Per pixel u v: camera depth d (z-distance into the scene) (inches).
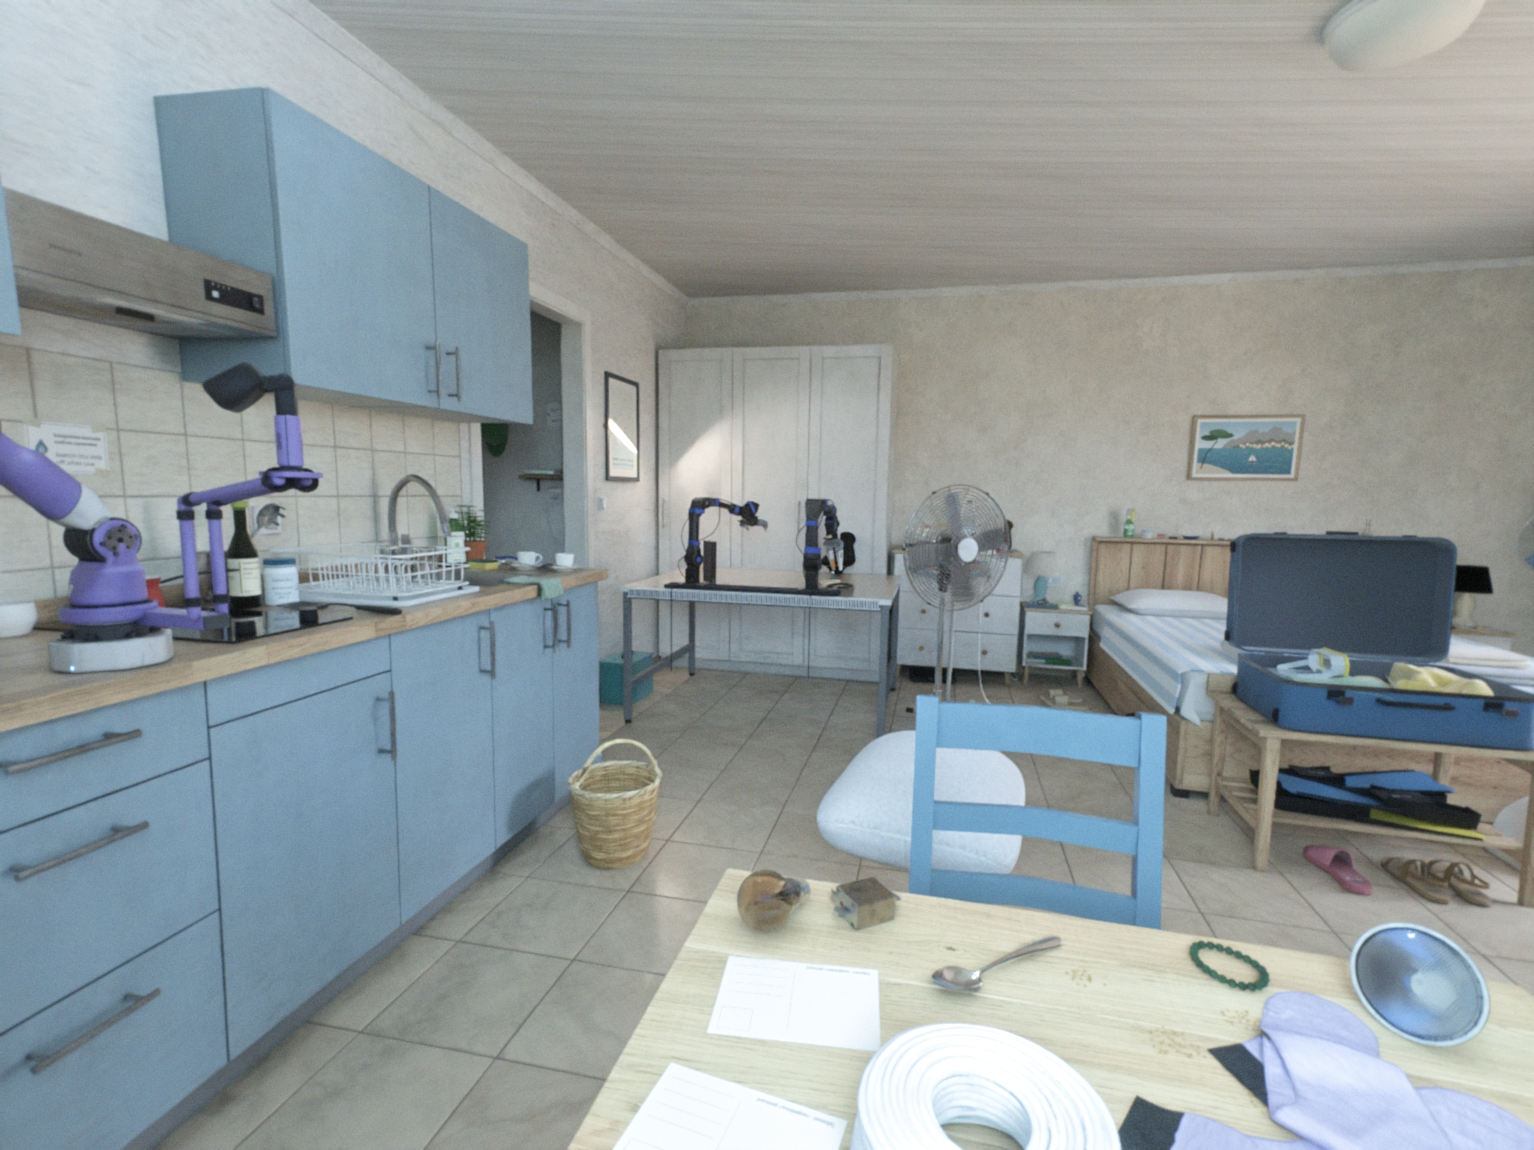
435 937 79.07
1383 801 98.99
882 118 105.88
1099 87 97.55
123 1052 49.61
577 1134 21.26
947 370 194.69
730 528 188.45
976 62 92.17
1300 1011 26.94
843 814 63.42
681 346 206.54
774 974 28.15
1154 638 143.93
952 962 29.14
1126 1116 22.20
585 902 85.71
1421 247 158.88
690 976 27.99
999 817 47.28
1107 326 185.14
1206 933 82.56
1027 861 97.28
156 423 71.50
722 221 146.98
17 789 43.16
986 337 191.64
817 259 169.66
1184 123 106.75
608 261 161.00
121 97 67.95
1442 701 89.58
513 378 106.05
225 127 69.12
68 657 47.16
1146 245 157.69
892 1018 26.02
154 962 51.09
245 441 80.29
